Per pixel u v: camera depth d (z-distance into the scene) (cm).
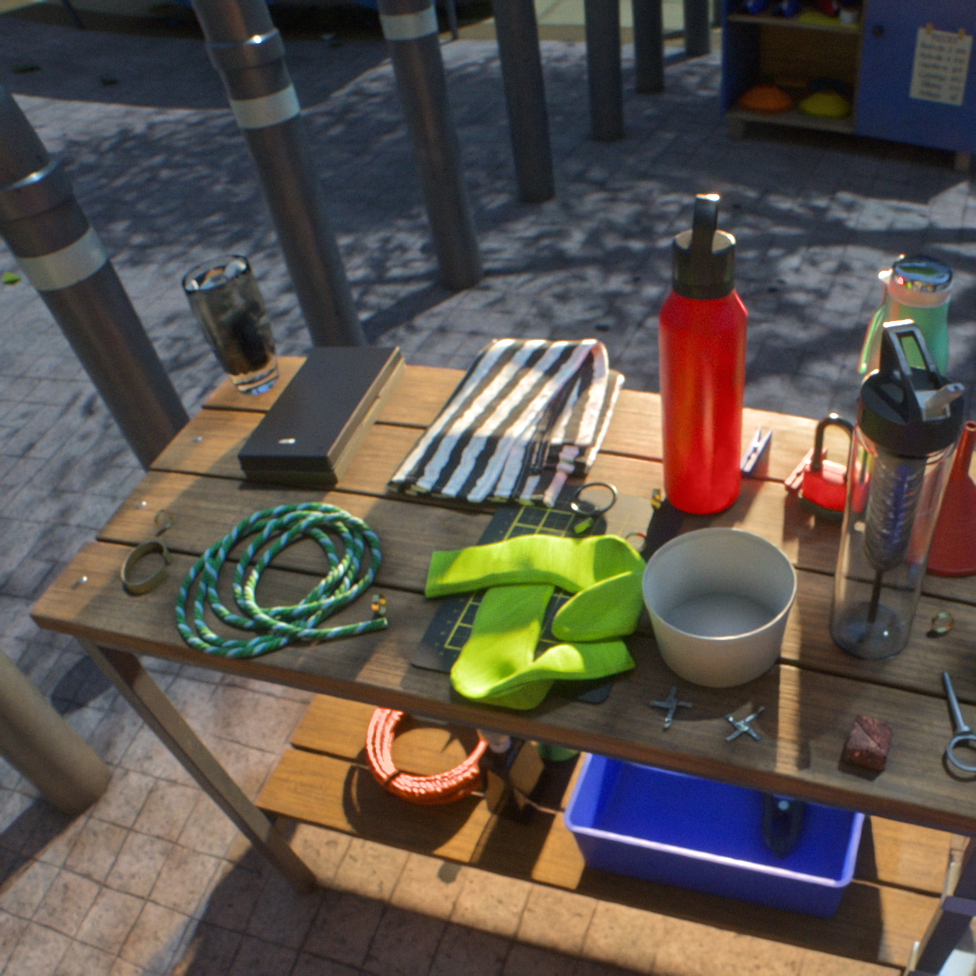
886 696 73.3
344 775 121.2
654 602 72.5
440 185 193.8
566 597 76.8
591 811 114.6
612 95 262.5
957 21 227.8
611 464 86.3
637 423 89.7
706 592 77.5
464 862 115.7
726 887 111.3
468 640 73.4
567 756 122.9
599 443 86.4
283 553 79.0
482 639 73.1
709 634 75.3
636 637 75.2
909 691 74.4
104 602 75.5
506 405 85.8
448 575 76.7
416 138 182.9
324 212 155.7
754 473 86.4
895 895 116.3
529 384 87.8
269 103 132.3
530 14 199.3
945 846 120.2
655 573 71.5
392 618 75.3
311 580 77.3
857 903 115.5
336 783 120.5
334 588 76.9
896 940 113.2
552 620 75.4
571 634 72.7
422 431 88.4
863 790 68.7
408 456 83.6
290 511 81.1
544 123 228.1
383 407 90.2
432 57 168.1
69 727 129.5
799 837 119.6
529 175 239.6
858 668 74.6
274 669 72.7
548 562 76.8
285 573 77.7
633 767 123.8
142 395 125.6
